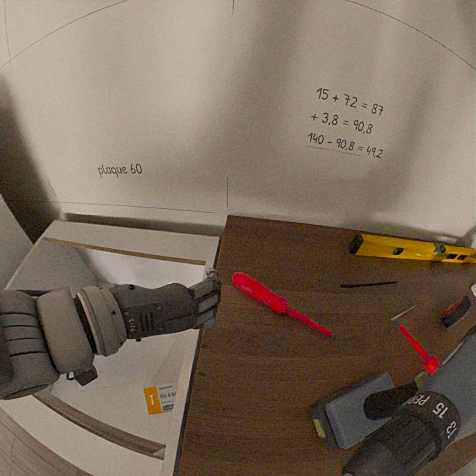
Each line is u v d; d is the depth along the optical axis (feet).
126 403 1.575
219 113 1.154
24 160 1.409
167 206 1.732
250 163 1.385
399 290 1.237
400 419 0.244
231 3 0.666
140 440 2.235
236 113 1.146
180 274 2.184
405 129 1.011
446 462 0.332
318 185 1.440
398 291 1.232
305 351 0.978
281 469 0.552
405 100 0.879
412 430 0.197
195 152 1.360
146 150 1.365
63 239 1.602
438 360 0.830
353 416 0.562
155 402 1.527
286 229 1.630
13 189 1.707
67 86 0.963
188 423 0.703
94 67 0.898
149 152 1.376
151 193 1.646
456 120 0.827
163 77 0.993
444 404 0.201
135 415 1.502
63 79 0.917
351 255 1.465
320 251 1.482
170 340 2.153
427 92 0.788
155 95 1.076
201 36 0.814
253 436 0.675
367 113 1.011
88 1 0.542
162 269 2.160
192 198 1.649
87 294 0.459
